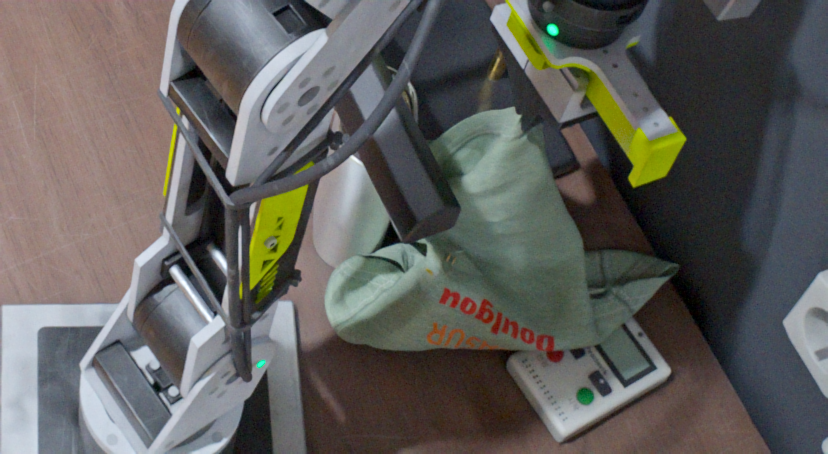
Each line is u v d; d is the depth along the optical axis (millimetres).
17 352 1099
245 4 734
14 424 1073
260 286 882
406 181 929
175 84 791
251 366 939
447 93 1226
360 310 1137
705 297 1166
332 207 1116
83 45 1242
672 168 1162
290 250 872
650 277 1154
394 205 933
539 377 1116
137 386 982
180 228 920
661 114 930
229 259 810
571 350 1125
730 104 1077
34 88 1219
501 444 1106
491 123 1087
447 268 1098
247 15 732
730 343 1152
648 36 1146
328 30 716
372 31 737
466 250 1145
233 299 844
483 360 1136
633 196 1221
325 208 1128
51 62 1232
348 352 1131
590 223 1199
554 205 1101
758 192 1074
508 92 1231
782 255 1068
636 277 1158
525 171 1072
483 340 1108
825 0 963
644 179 938
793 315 1005
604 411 1109
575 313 1118
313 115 754
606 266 1167
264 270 865
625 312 1134
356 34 729
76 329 1095
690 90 1116
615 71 944
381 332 1109
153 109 1218
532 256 1137
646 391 1128
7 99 1212
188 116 790
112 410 990
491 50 1250
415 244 1165
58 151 1193
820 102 992
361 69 739
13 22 1248
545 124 1219
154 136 1207
